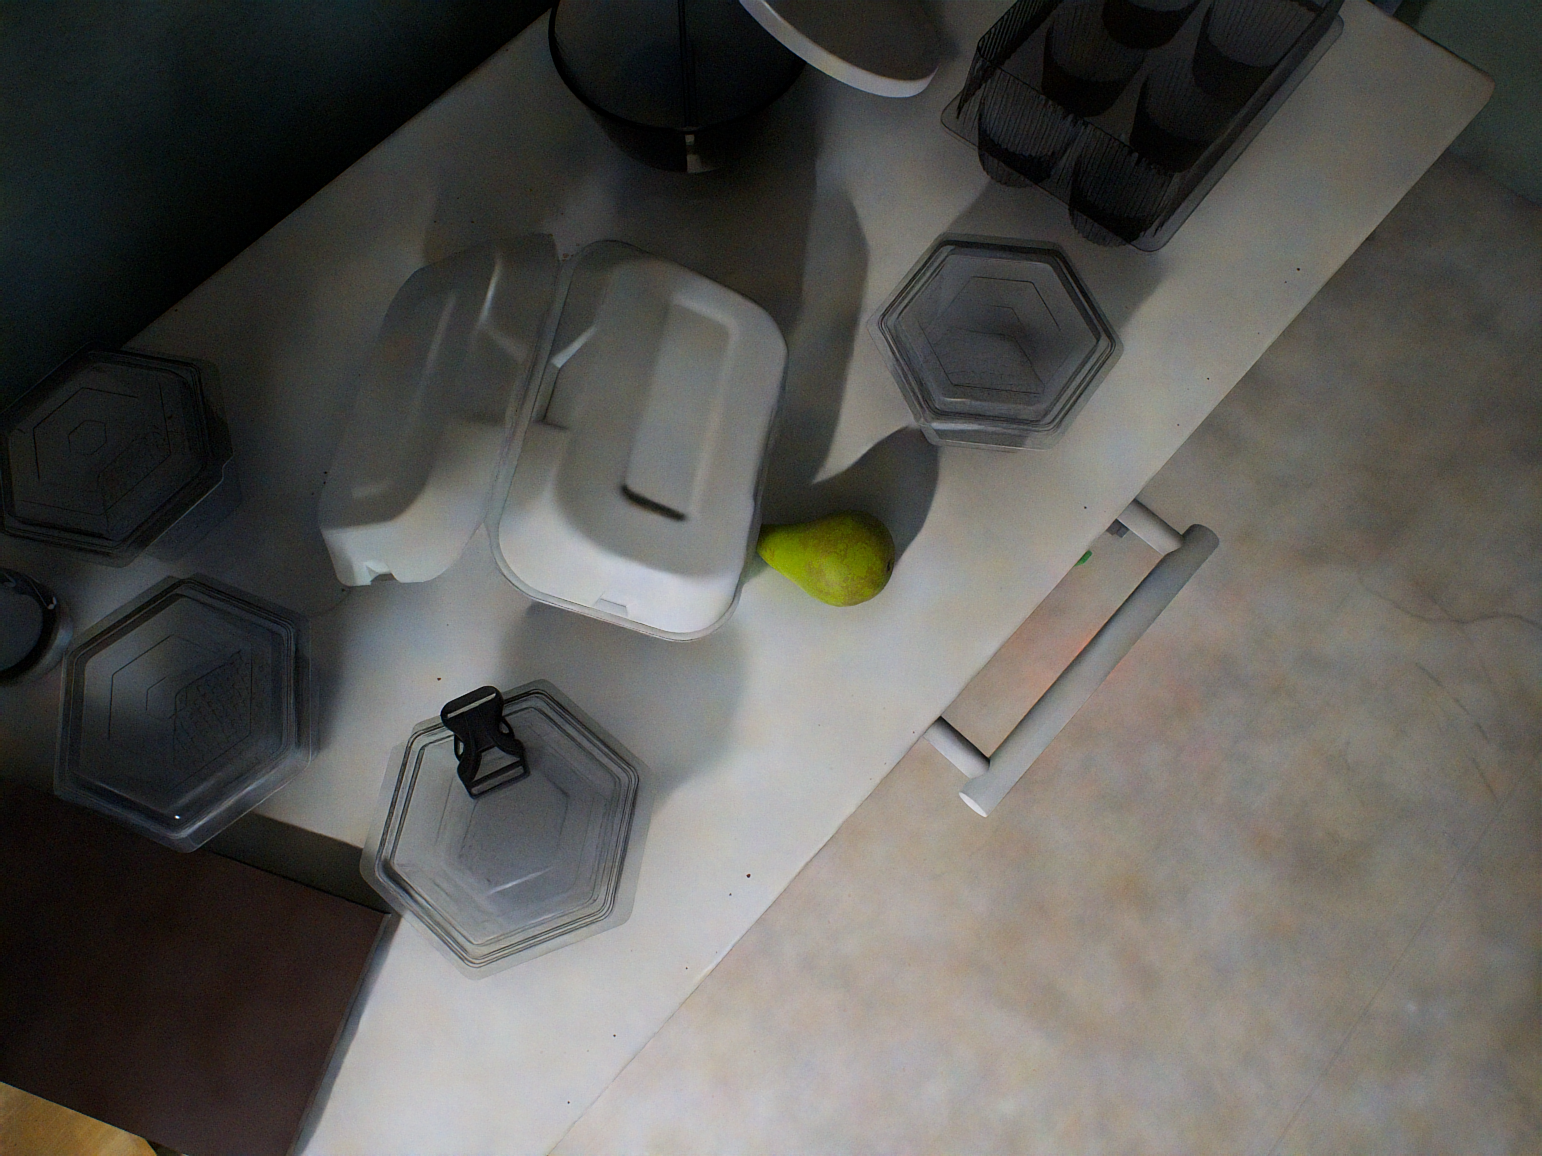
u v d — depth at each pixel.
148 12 0.646
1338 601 1.489
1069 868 1.380
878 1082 1.302
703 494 0.544
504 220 0.698
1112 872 1.377
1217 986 1.330
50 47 0.617
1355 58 0.727
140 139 0.698
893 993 1.335
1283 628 1.478
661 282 0.556
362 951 0.535
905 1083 1.301
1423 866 1.372
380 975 0.548
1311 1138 1.273
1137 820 1.398
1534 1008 1.315
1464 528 1.521
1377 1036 1.308
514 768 0.499
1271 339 0.666
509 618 0.609
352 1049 0.536
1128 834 1.392
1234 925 1.353
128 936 0.539
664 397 0.547
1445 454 1.559
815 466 0.636
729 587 0.556
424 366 0.566
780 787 0.575
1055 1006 1.326
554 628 0.606
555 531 0.507
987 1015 1.325
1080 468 0.632
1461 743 1.422
